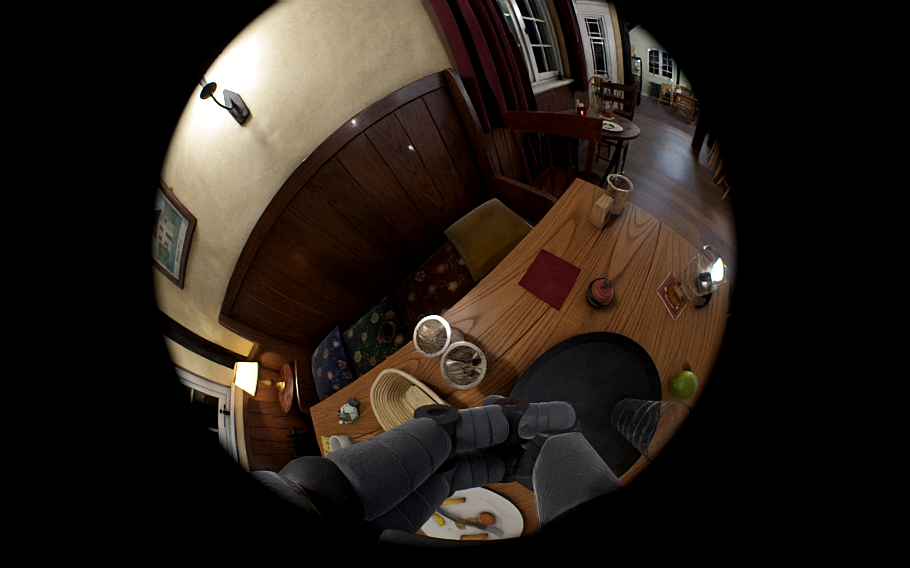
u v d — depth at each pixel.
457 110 0.592
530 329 0.304
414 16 0.257
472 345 0.252
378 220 0.699
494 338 0.327
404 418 0.254
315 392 0.600
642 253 0.237
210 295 0.289
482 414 0.055
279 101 0.249
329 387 0.555
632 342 0.161
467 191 0.881
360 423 0.289
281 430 0.389
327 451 0.225
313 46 0.189
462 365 0.318
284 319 0.620
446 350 0.264
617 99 0.619
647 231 0.247
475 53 0.425
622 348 0.176
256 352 0.584
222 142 0.165
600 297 0.226
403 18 0.251
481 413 0.056
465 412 0.057
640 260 0.234
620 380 0.144
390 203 0.689
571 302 0.290
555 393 0.202
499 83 0.504
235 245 0.357
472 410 0.059
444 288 0.746
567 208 0.419
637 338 0.167
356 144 0.482
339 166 0.490
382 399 0.276
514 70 0.471
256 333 0.501
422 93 0.476
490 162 0.724
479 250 0.663
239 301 0.407
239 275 0.376
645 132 1.098
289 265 0.539
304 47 0.172
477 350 0.244
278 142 0.330
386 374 0.292
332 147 0.432
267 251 0.449
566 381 0.205
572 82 0.809
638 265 0.233
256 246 0.401
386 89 0.440
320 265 0.636
